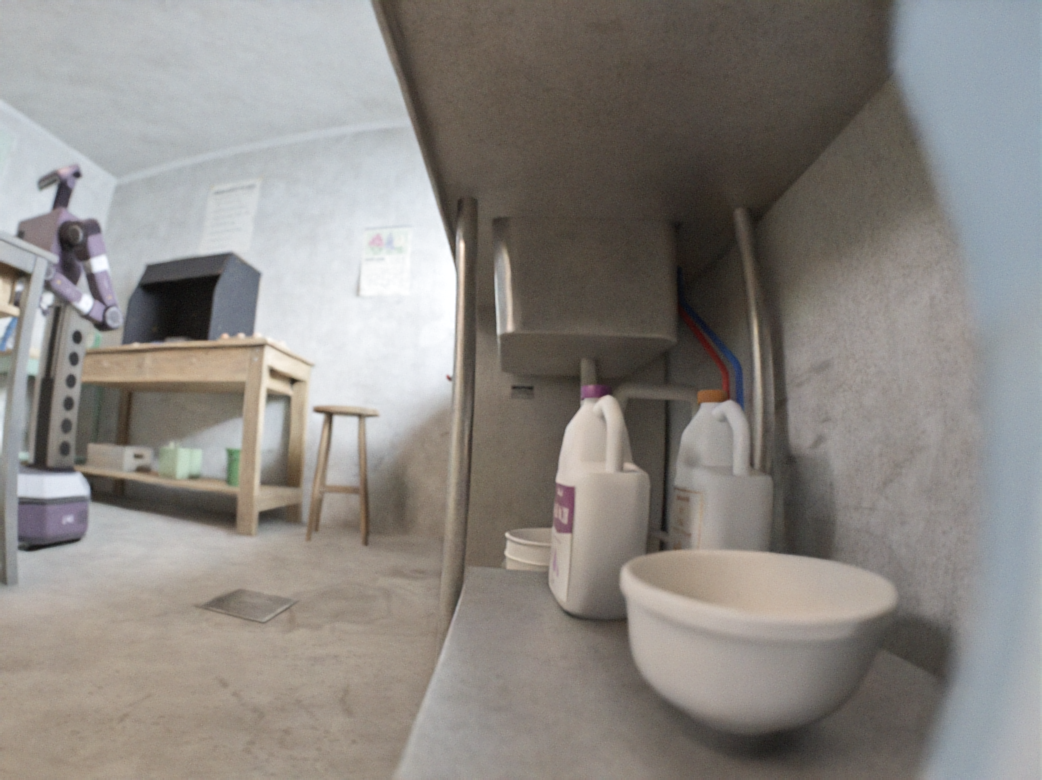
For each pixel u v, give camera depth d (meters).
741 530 0.439
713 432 0.522
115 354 2.250
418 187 2.502
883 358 0.389
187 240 2.857
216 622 0.950
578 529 0.493
